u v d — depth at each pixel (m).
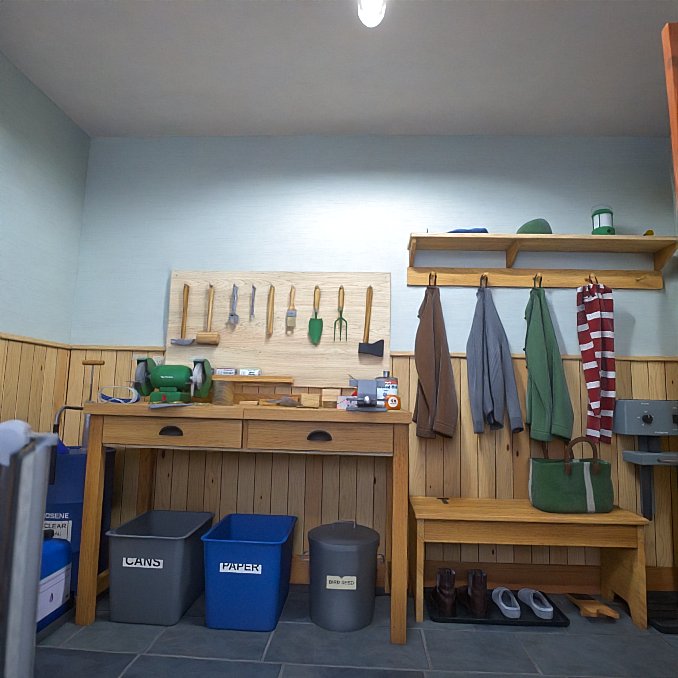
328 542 1.923
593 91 2.213
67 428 2.520
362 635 1.859
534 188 2.569
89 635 1.787
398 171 2.619
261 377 2.391
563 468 2.080
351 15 1.809
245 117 2.513
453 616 1.996
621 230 2.517
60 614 1.886
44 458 0.888
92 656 1.644
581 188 2.557
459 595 2.184
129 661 1.624
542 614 1.987
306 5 1.766
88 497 1.921
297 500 2.415
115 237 2.653
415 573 2.044
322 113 2.462
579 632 1.906
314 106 2.403
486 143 2.615
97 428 1.955
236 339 2.498
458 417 2.428
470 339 2.406
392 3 1.747
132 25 1.877
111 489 2.316
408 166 2.620
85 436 2.253
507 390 2.225
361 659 1.686
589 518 1.978
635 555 1.989
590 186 2.556
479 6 1.747
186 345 2.507
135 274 2.619
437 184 2.599
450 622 1.971
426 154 2.624
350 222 2.596
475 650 1.760
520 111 2.394
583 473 2.085
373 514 2.391
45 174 2.354
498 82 2.176
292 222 2.612
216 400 2.142
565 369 2.431
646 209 2.525
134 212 2.666
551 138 2.600
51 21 1.856
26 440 0.875
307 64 2.092
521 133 2.595
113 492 2.345
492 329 2.333
